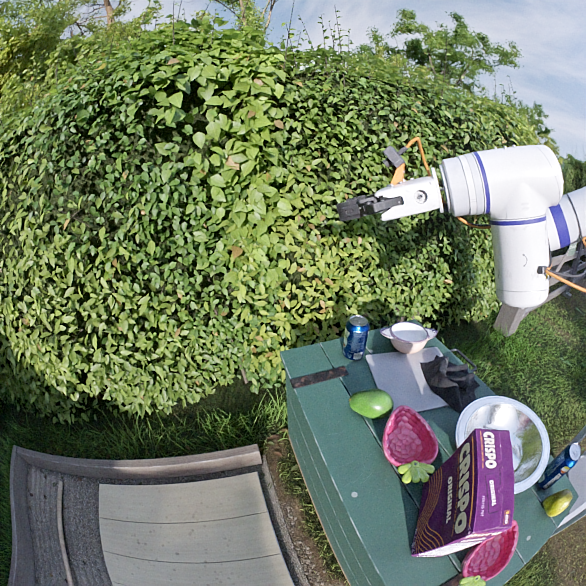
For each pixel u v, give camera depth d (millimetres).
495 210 310
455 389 538
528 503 244
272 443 1000
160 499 693
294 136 772
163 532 569
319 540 624
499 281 346
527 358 1315
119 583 246
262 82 629
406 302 1231
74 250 693
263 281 929
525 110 14783
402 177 379
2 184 484
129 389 803
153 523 593
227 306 1118
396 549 265
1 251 573
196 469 815
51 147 546
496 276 355
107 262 698
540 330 1542
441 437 462
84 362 721
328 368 676
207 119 704
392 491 372
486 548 192
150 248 721
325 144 915
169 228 855
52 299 683
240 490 778
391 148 360
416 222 1133
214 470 848
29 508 314
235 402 1198
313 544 611
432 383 583
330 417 538
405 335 758
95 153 620
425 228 1224
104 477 719
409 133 960
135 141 661
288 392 772
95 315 725
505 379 1194
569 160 2341
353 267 1092
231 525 647
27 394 689
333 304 1019
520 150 258
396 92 929
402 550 260
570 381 1009
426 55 8602
